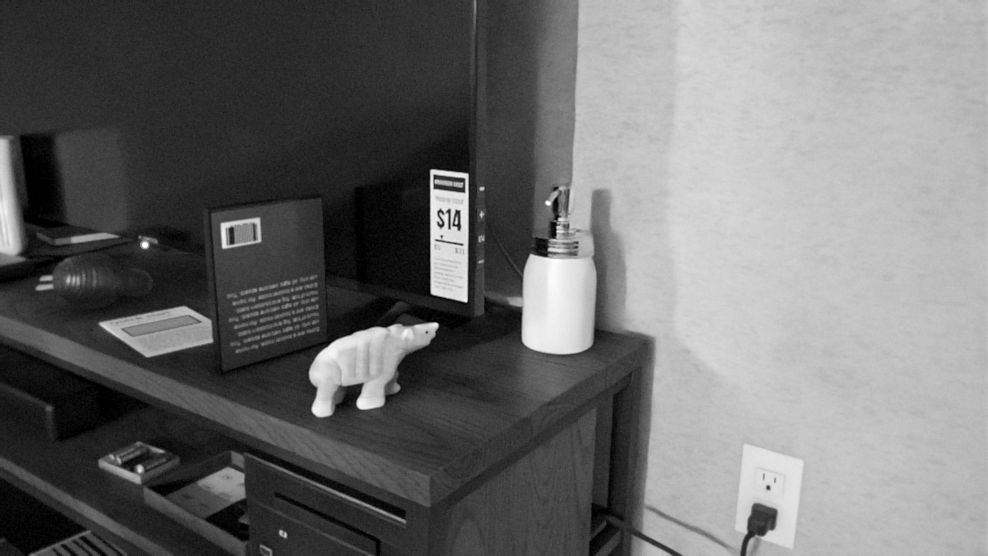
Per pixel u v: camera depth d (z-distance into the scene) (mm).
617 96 977
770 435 954
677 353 1001
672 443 1030
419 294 881
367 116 871
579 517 914
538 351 921
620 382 936
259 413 754
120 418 1247
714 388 982
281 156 961
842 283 873
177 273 1220
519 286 1116
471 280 837
